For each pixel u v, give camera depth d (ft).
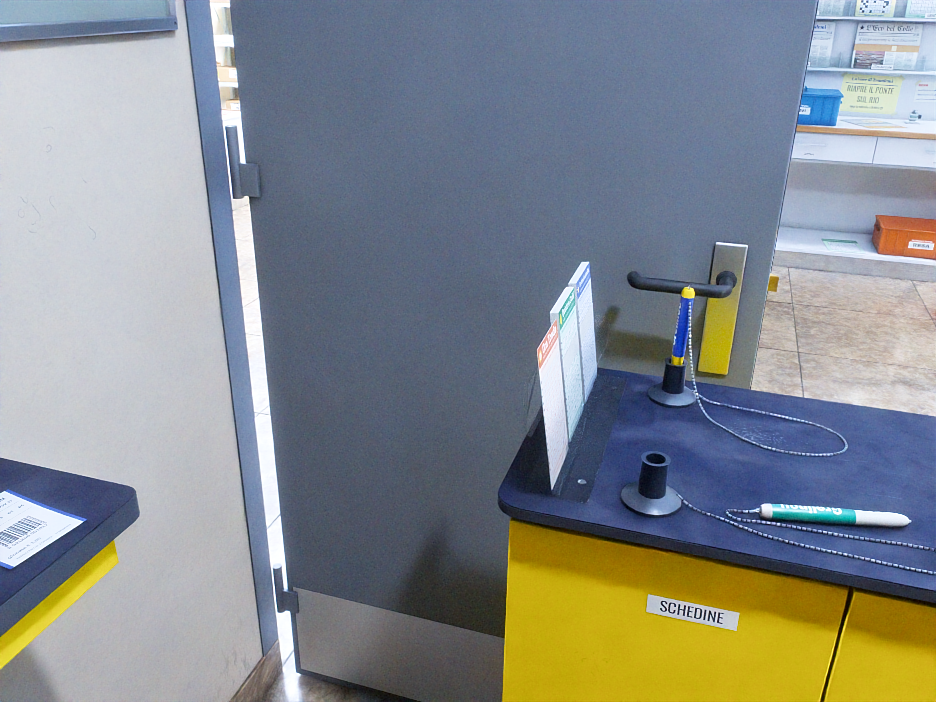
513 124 3.900
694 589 2.516
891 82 14.545
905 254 14.312
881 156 13.705
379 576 5.330
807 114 13.881
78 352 3.646
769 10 3.385
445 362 4.536
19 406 3.369
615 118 3.744
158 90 3.909
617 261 4.005
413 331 4.522
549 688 2.864
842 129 13.681
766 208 3.694
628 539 2.461
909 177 15.049
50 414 3.538
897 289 13.942
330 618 5.622
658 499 2.538
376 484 5.033
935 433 3.013
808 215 15.847
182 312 4.327
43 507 2.566
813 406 3.194
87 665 3.993
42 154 3.303
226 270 4.641
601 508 2.550
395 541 5.168
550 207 4.003
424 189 4.171
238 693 5.449
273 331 4.819
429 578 5.201
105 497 2.621
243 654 5.480
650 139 3.732
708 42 3.502
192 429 4.561
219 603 5.094
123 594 4.182
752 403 3.210
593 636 2.712
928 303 13.337
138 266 3.946
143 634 4.391
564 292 2.890
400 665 5.590
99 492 2.647
